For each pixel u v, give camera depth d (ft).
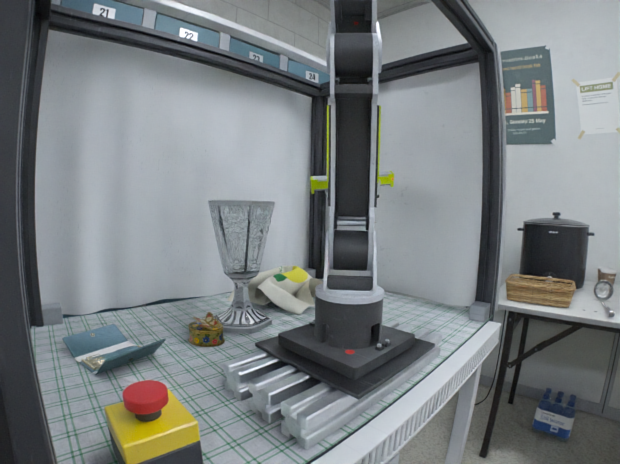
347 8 1.253
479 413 5.090
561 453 3.734
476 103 2.404
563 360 4.964
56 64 1.838
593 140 4.527
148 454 0.726
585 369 4.663
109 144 2.178
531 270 4.375
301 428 0.965
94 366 1.350
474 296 2.544
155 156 2.439
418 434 4.684
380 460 1.034
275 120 3.213
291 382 1.166
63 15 1.675
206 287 2.765
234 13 5.327
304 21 6.574
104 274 2.224
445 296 2.651
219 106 2.752
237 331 1.963
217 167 2.783
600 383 4.458
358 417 1.142
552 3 4.673
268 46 2.517
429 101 2.733
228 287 2.933
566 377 4.899
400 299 2.798
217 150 2.771
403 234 2.991
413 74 2.691
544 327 5.256
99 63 2.015
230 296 2.677
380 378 1.162
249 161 3.067
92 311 2.119
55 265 1.985
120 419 0.788
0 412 0.400
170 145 2.542
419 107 2.800
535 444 4.027
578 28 4.441
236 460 0.891
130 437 0.721
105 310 2.967
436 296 2.726
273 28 5.995
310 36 6.739
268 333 1.984
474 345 1.794
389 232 3.065
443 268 2.676
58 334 1.673
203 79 2.648
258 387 1.141
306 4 6.573
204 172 2.713
